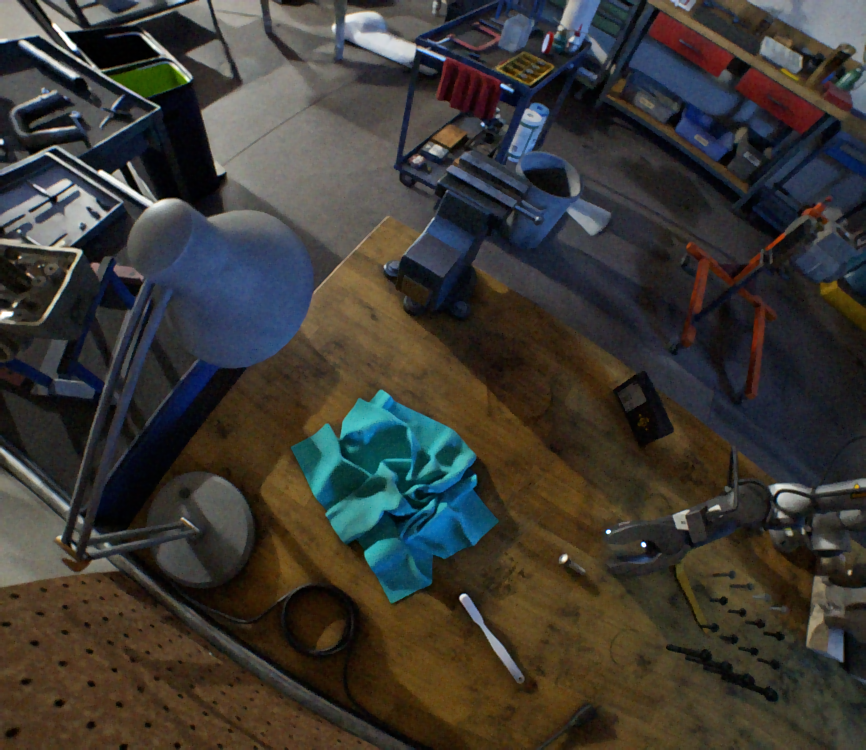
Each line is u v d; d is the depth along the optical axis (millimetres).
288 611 534
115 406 538
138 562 517
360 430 628
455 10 2610
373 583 573
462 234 662
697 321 1915
